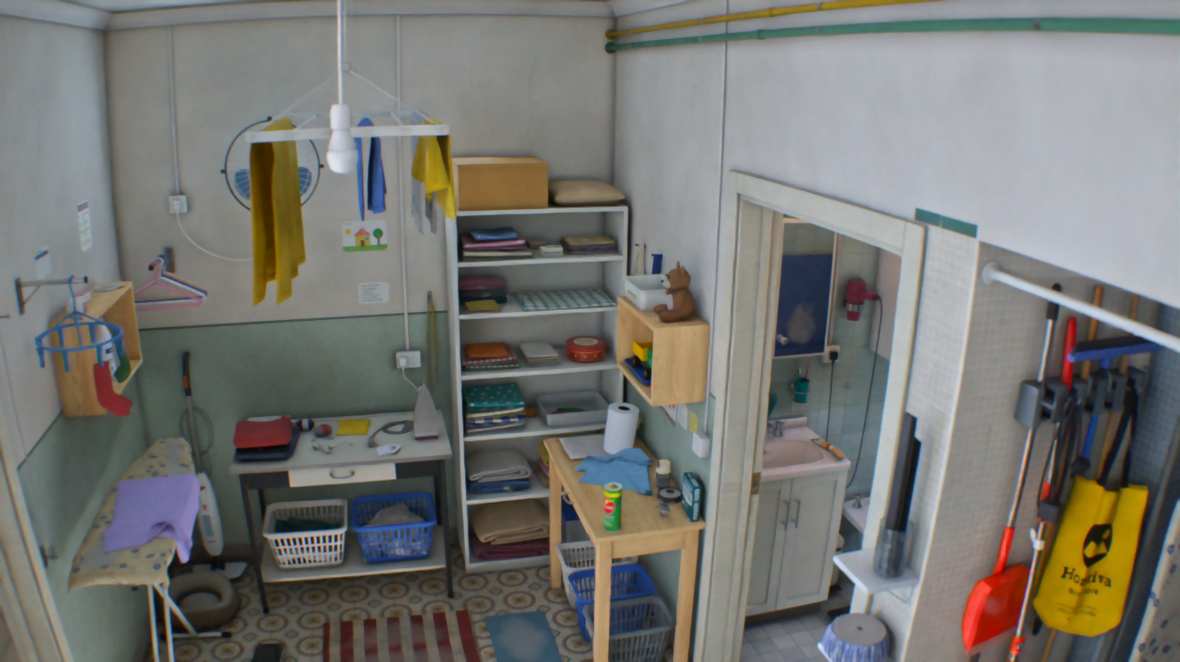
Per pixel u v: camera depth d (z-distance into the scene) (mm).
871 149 1977
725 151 2819
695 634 3362
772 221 2771
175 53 3419
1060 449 1727
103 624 2871
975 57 1568
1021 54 1436
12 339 2325
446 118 3836
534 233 4086
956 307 1708
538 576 4190
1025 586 1866
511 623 3793
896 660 1953
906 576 1871
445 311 4100
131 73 3387
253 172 2150
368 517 4144
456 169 3642
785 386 3906
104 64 3324
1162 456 1843
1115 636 1878
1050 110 1382
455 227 3648
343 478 3615
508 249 3891
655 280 3428
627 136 3857
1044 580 1924
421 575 4160
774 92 2441
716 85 2846
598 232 4169
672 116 3279
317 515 4226
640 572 3810
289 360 3963
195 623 3514
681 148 3212
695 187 3103
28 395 2428
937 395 1789
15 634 2294
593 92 3979
